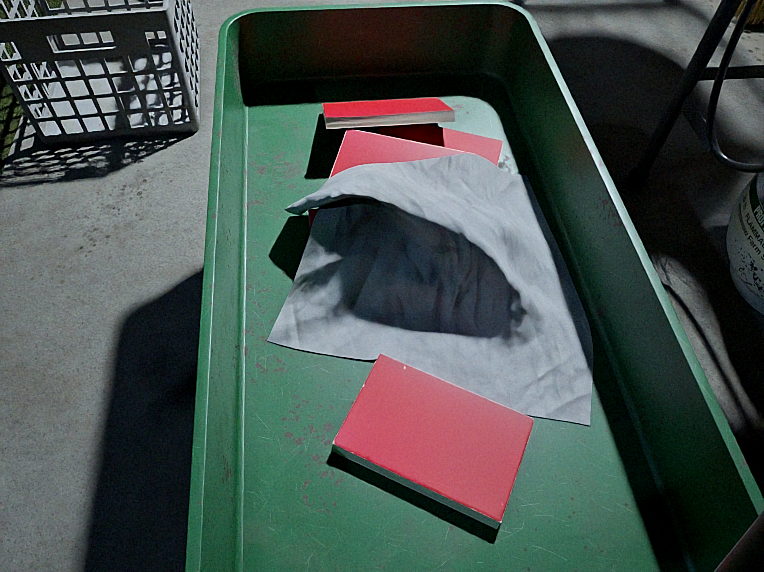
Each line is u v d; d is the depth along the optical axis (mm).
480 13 895
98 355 956
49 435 877
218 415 535
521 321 675
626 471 598
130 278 1045
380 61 938
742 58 1503
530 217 791
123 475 847
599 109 1362
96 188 1167
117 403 910
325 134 875
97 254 1073
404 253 690
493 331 678
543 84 821
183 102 1305
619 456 607
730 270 1100
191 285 1041
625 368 649
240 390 633
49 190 1160
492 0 888
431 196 699
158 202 1151
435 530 560
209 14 1533
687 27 1576
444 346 673
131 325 991
